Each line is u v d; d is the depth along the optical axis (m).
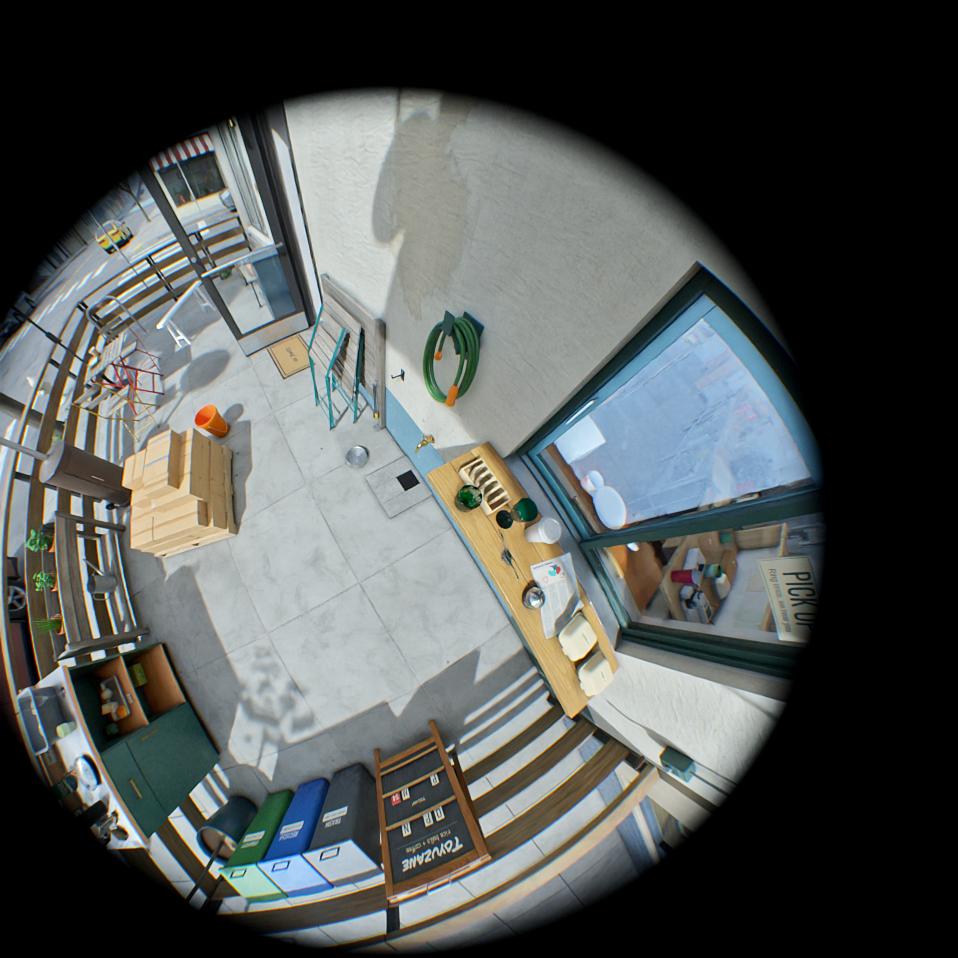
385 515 1.756
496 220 0.300
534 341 0.448
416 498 1.749
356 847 0.648
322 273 1.163
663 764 0.420
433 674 1.486
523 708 1.413
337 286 1.070
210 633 1.488
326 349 1.302
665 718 0.459
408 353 0.979
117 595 1.353
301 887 0.538
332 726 1.366
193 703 1.329
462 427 0.963
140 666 1.273
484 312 0.512
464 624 1.578
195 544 1.602
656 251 0.147
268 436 1.903
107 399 2.077
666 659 0.461
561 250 0.258
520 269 0.349
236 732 1.300
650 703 0.522
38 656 0.663
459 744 1.345
